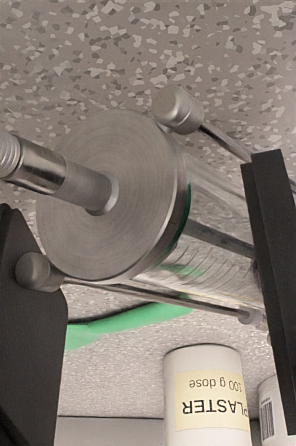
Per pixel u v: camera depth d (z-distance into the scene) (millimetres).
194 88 215
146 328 418
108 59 202
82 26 189
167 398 444
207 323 412
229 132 237
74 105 221
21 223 114
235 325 417
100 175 98
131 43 196
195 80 211
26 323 108
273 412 510
